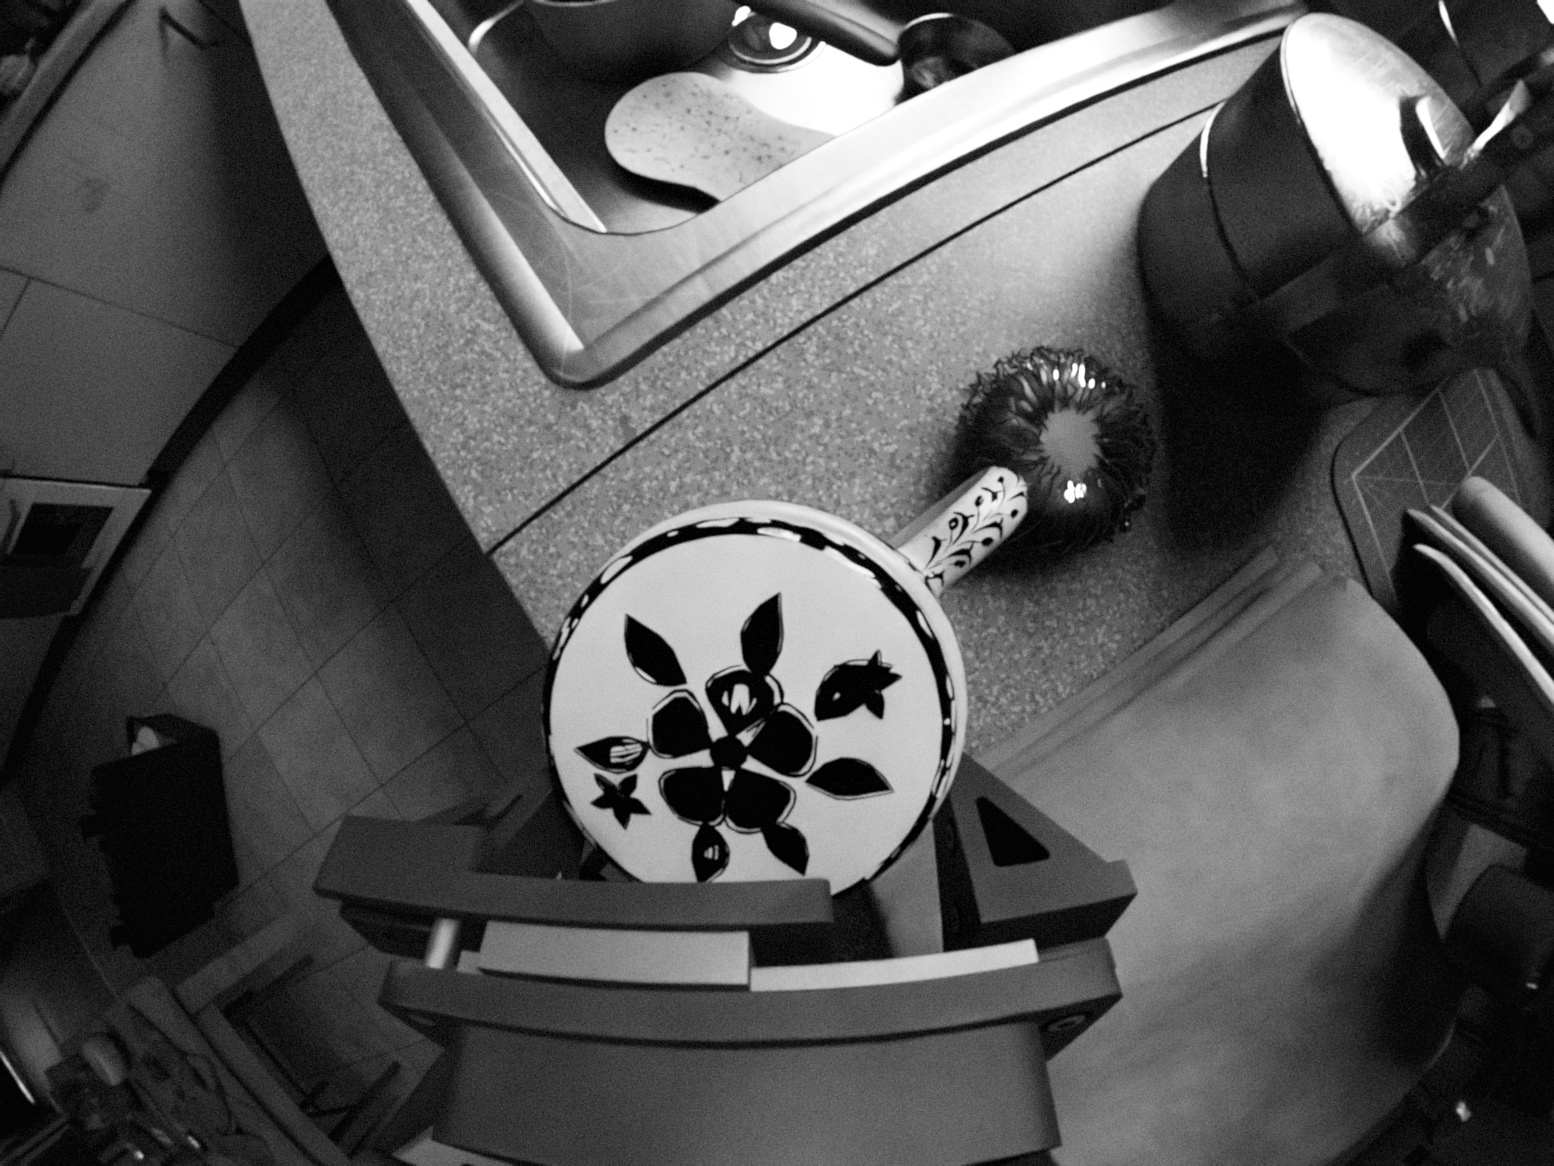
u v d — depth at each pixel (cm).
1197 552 21.4
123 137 45.9
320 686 120.5
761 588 11.5
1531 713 11.4
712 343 22.2
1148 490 21.4
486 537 23.0
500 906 8.2
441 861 8.8
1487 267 9.1
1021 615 21.9
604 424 22.5
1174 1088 17.1
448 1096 6.0
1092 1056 16.5
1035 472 18.6
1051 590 21.8
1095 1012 6.8
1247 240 14.4
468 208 22.2
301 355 118.2
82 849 132.8
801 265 21.9
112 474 96.8
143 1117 48.9
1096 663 21.8
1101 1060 16.8
